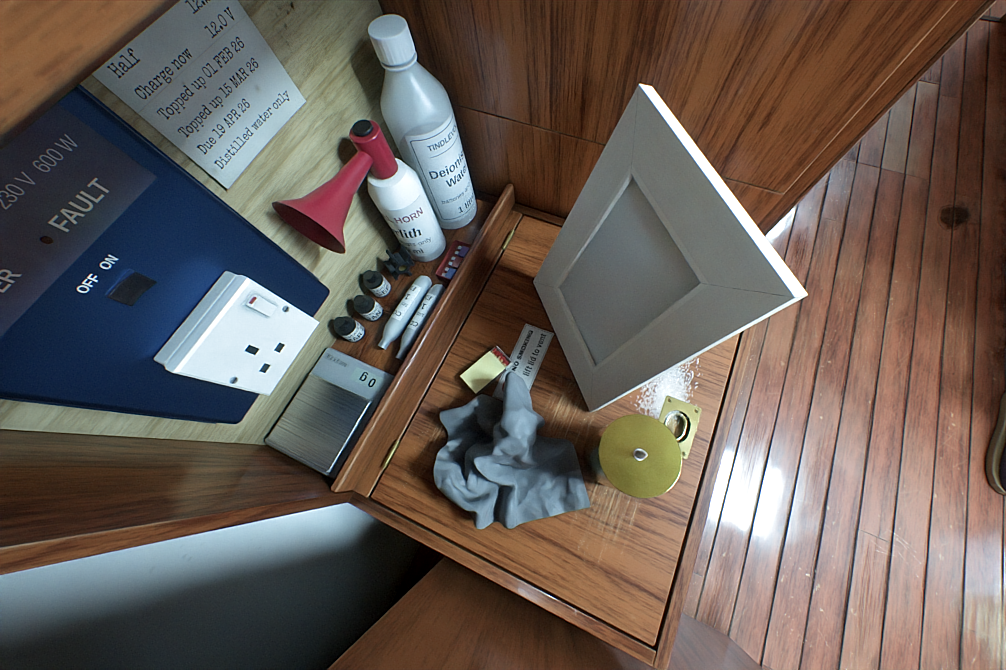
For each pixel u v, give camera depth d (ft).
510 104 1.302
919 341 2.976
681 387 1.439
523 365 1.504
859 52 0.805
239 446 1.288
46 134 0.538
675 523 1.273
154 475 0.832
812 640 2.333
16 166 0.524
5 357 0.586
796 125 0.986
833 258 3.283
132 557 1.243
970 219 3.349
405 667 0.792
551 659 1.096
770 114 0.988
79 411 0.845
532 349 1.526
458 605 1.166
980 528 2.499
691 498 1.298
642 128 0.890
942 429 2.733
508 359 1.502
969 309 3.049
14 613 1.044
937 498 2.575
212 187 0.923
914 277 3.177
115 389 0.743
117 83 0.702
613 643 1.163
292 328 1.014
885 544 2.495
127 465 0.822
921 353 2.941
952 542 2.479
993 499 2.555
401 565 2.517
